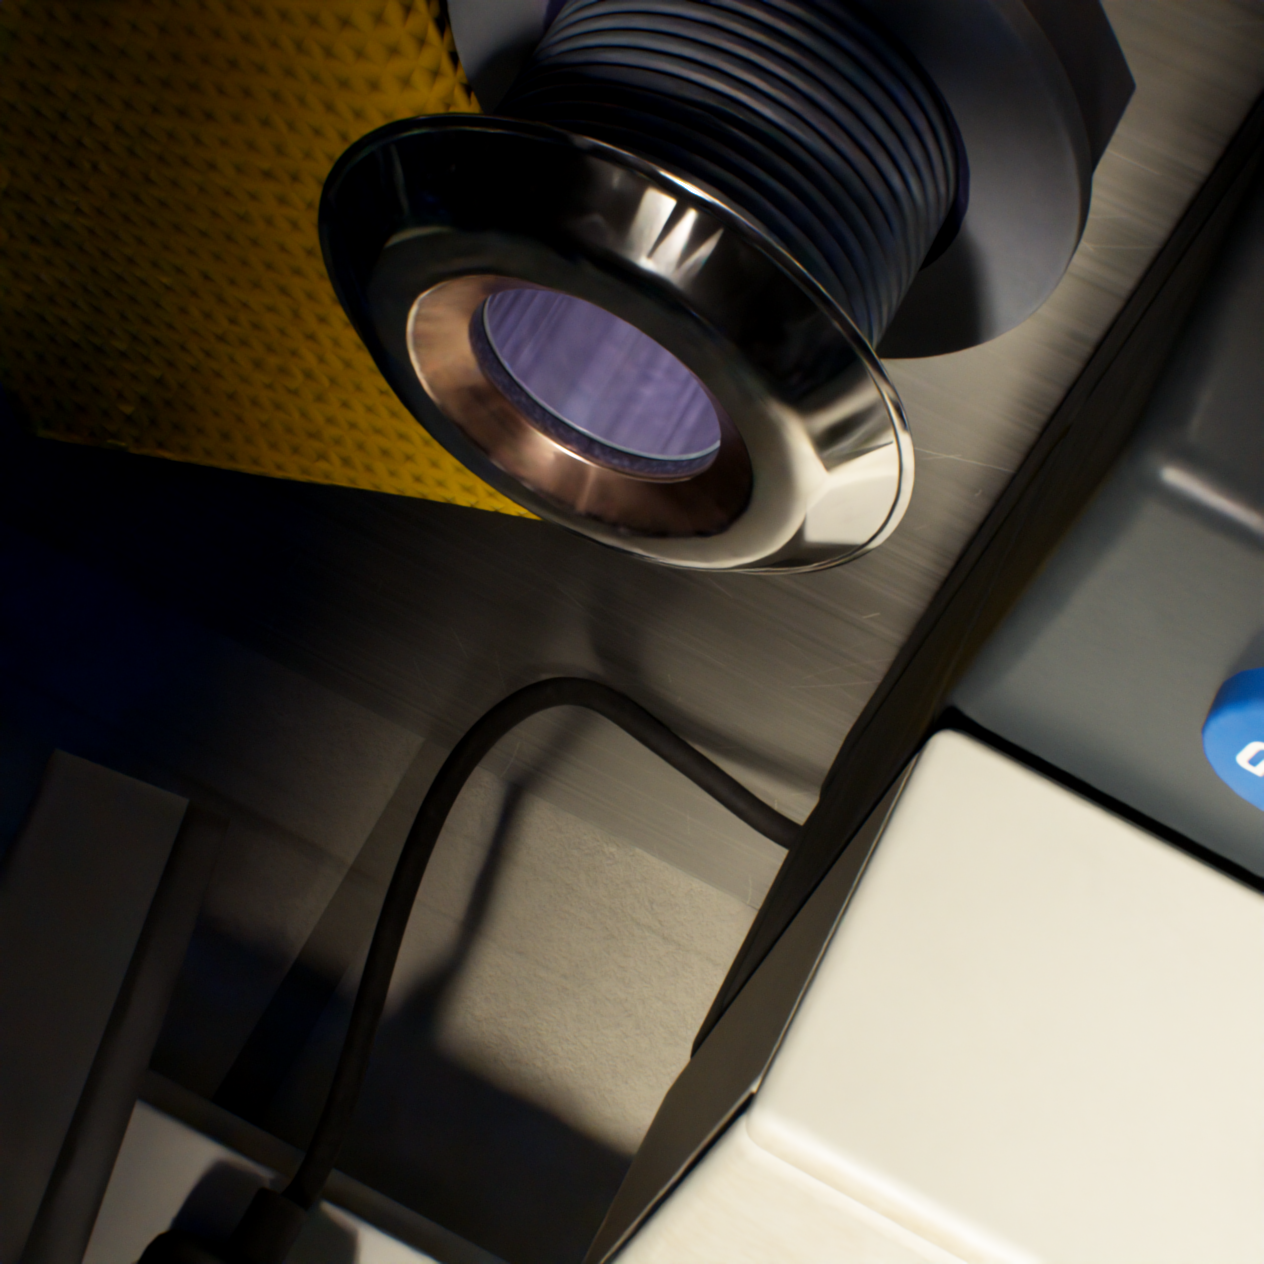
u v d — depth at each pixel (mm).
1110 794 277
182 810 85
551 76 218
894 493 217
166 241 430
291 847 583
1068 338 355
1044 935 266
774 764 514
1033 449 357
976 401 377
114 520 574
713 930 585
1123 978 265
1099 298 344
